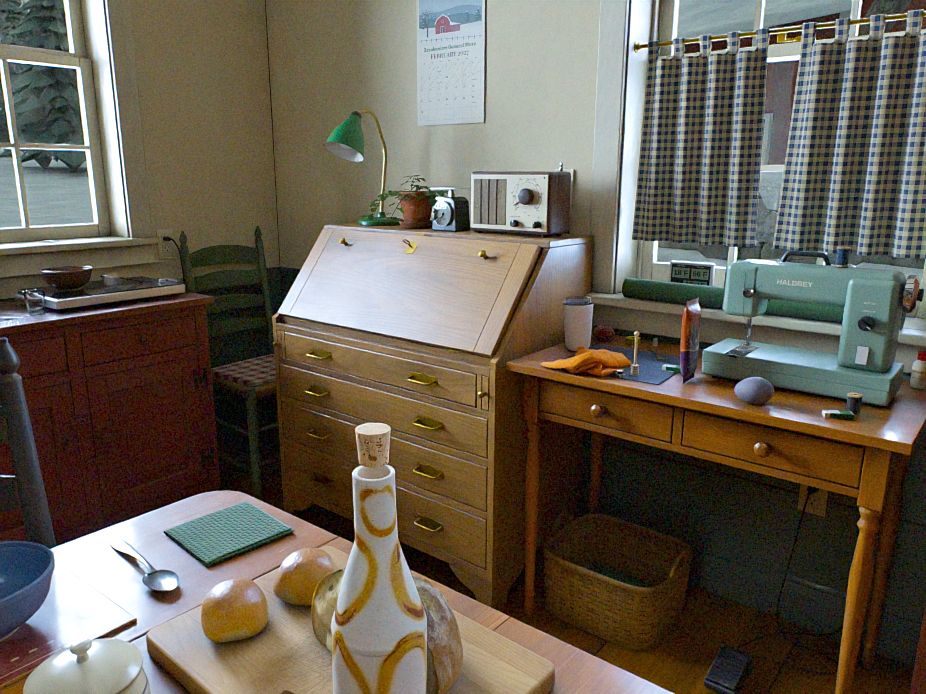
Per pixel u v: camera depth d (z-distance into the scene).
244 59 2.956
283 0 2.919
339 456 2.371
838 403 1.551
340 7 2.724
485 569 2.044
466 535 2.063
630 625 1.892
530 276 2.147
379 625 0.539
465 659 0.713
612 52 2.054
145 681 0.634
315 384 2.382
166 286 2.458
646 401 1.690
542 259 1.994
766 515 2.034
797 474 1.498
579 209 2.237
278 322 2.468
